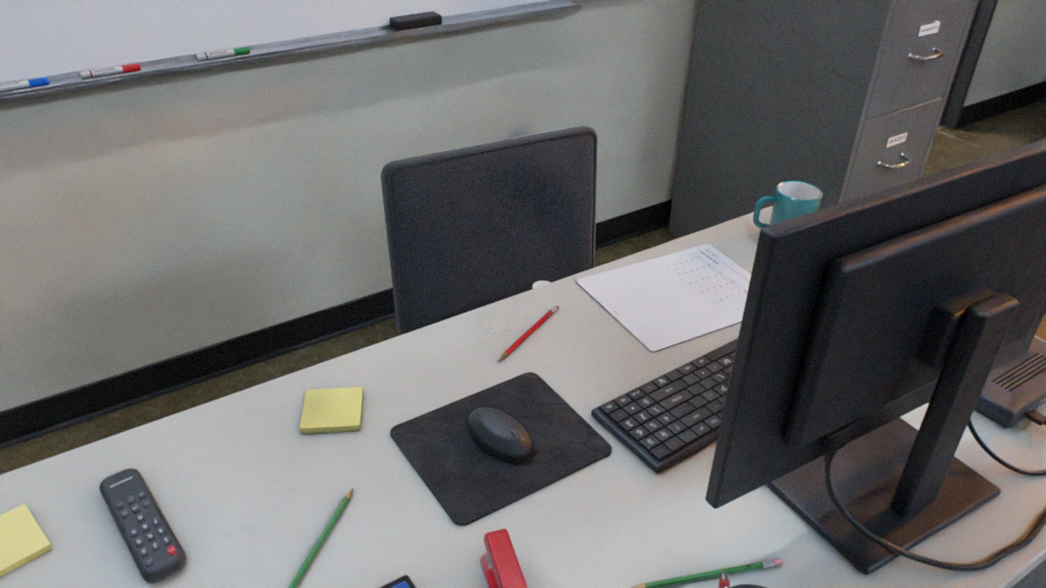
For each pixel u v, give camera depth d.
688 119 2.767
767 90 2.445
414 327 1.524
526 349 1.207
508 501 0.955
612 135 2.709
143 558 0.863
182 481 0.977
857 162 2.301
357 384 1.133
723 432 0.782
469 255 1.507
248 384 2.256
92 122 1.806
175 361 2.196
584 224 1.603
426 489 0.974
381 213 2.345
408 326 1.521
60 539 0.902
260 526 0.923
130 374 2.141
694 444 1.028
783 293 0.701
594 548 0.906
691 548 0.908
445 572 0.876
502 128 2.442
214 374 2.277
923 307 0.799
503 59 2.329
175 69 1.779
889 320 0.776
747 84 2.504
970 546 0.918
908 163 2.374
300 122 2.077
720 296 1.332
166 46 1.804
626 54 2.576
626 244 2.945
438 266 1.486
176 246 2.049
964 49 3.780
